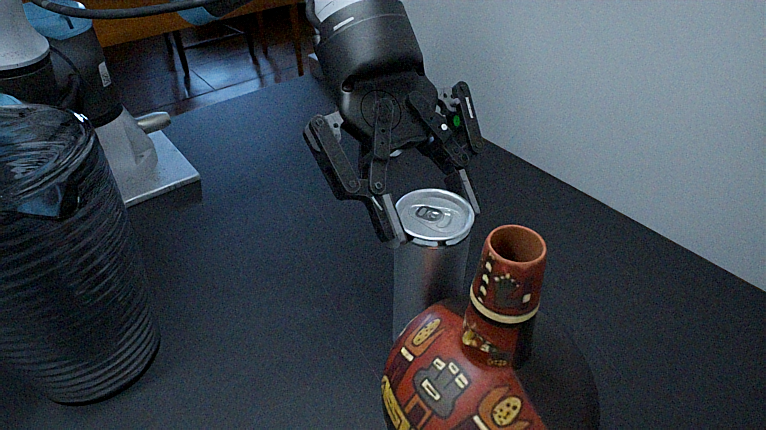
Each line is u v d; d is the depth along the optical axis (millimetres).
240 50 3297
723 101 469
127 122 625
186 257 552
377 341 466
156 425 404
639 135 548
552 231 583
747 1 423
